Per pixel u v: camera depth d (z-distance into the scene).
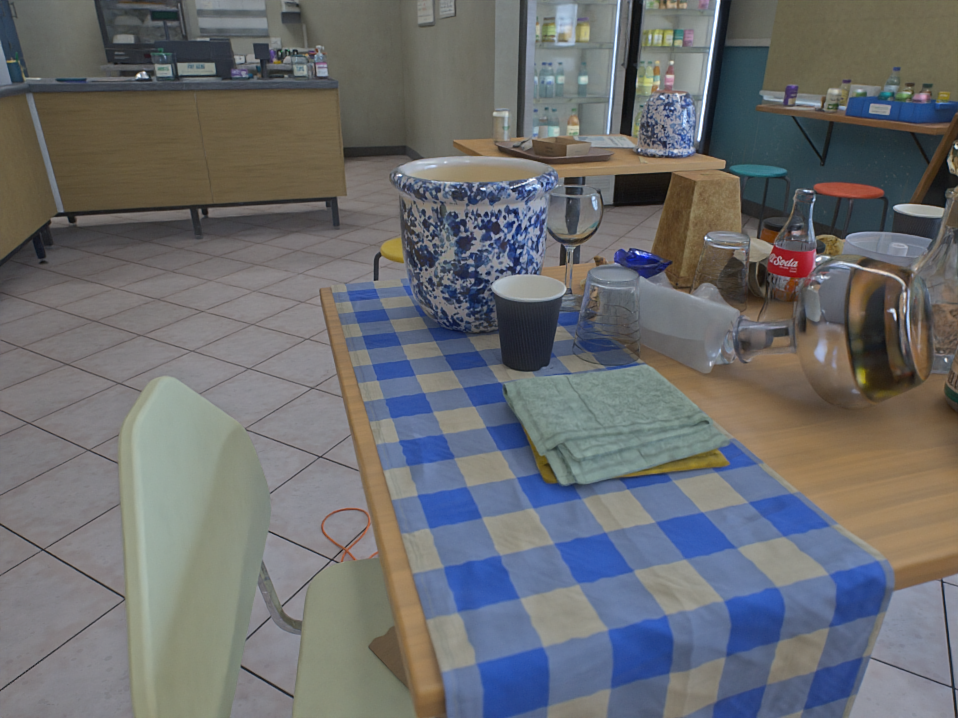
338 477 1.780
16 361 2.422
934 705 1.169
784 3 3.979
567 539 0.474
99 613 1.353
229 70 3.806
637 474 0.538
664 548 0.466
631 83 4.333
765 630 0.426
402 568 0.448
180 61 3.718
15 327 2.712
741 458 0.568
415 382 0.693
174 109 3.593
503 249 0.729
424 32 5.585
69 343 2.569
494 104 4.079
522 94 4.205
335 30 6.305
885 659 1.257
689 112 2.043
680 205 0.957
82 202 3.650
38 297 3.033
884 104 3.037
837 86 3.681
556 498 0.517
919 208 1.058
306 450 1.898
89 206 3.668
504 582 0.436
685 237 0.947
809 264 0.767
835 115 3.277
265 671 1.229
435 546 0.467
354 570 0.844
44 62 5.756
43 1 5.580
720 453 0.562
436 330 0.820
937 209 1.041
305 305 2.950
